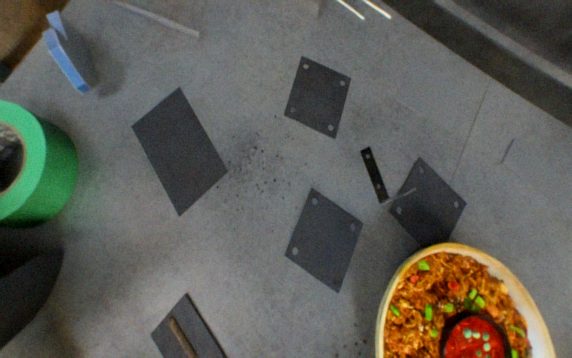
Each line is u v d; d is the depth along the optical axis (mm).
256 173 370
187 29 395
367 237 360
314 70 399
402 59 411
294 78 398
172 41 401
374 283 350
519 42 418
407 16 493
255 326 334
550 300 355
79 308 330
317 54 407
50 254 340
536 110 404
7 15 770
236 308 337
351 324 339
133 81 387
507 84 475
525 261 363
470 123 396
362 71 405
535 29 395
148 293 336
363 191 371
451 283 290
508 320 289
